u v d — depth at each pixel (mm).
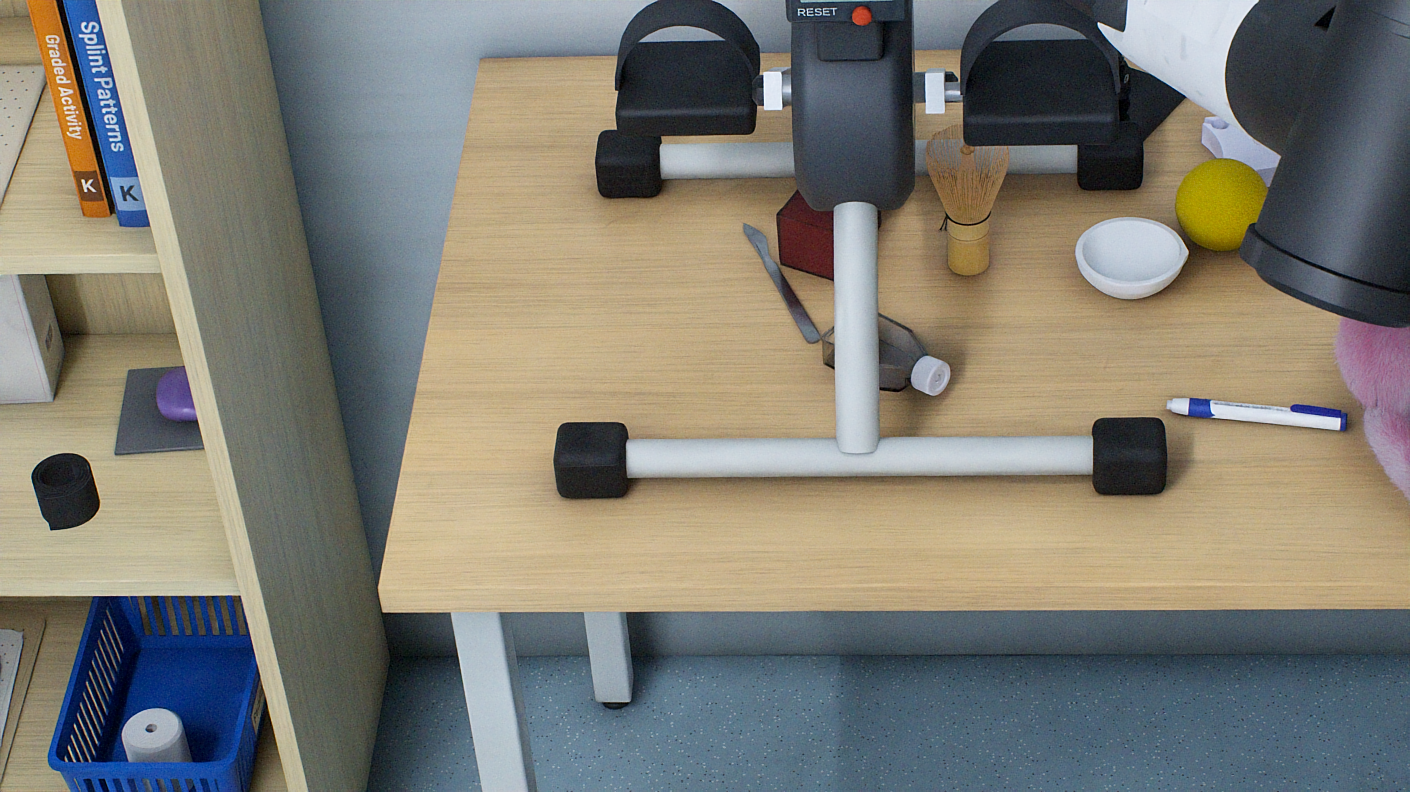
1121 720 2930
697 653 3024
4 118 2408
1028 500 2106
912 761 2908
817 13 1989
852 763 2911
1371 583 2028
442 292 2312
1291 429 2142
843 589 2057
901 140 2041
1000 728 2932
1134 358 2208
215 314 2356
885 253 2314
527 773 2274
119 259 2278
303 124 2614
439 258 2708
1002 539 2079
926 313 2259
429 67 2565
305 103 2598
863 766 2907
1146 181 2359
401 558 2102
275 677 2570
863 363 2085
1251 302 2246
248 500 2458
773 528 2101
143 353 2731
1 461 2636
